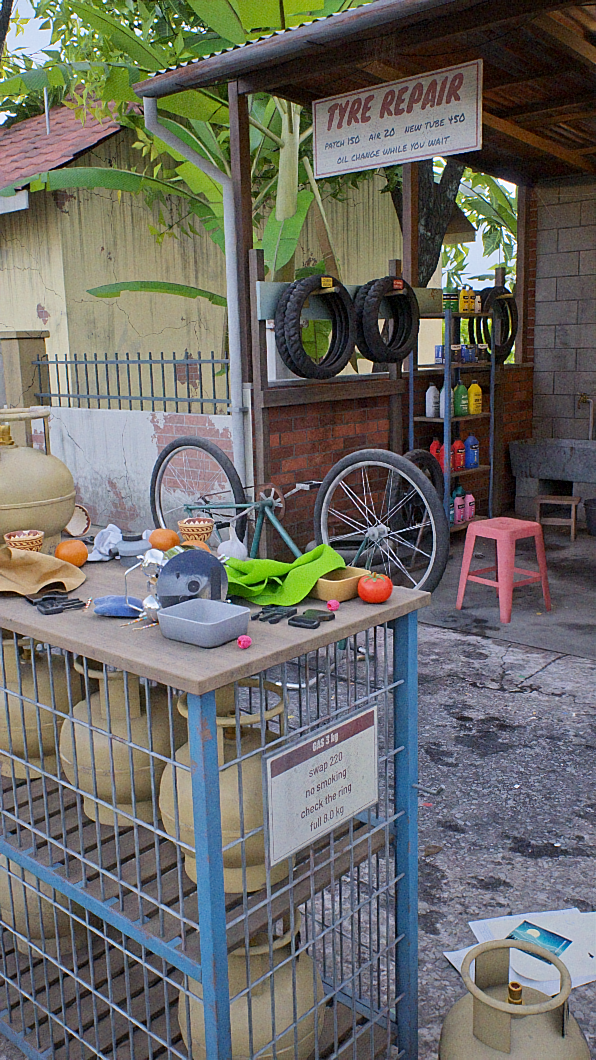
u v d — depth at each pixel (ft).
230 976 5.140
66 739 5.641
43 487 6.021
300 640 4.417
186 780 4.886
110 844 5.470
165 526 14.770
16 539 5.740
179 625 4.389
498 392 22.869
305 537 18.373
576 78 16.265
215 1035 4.382
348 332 17.636
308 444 18.127
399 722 5.332
